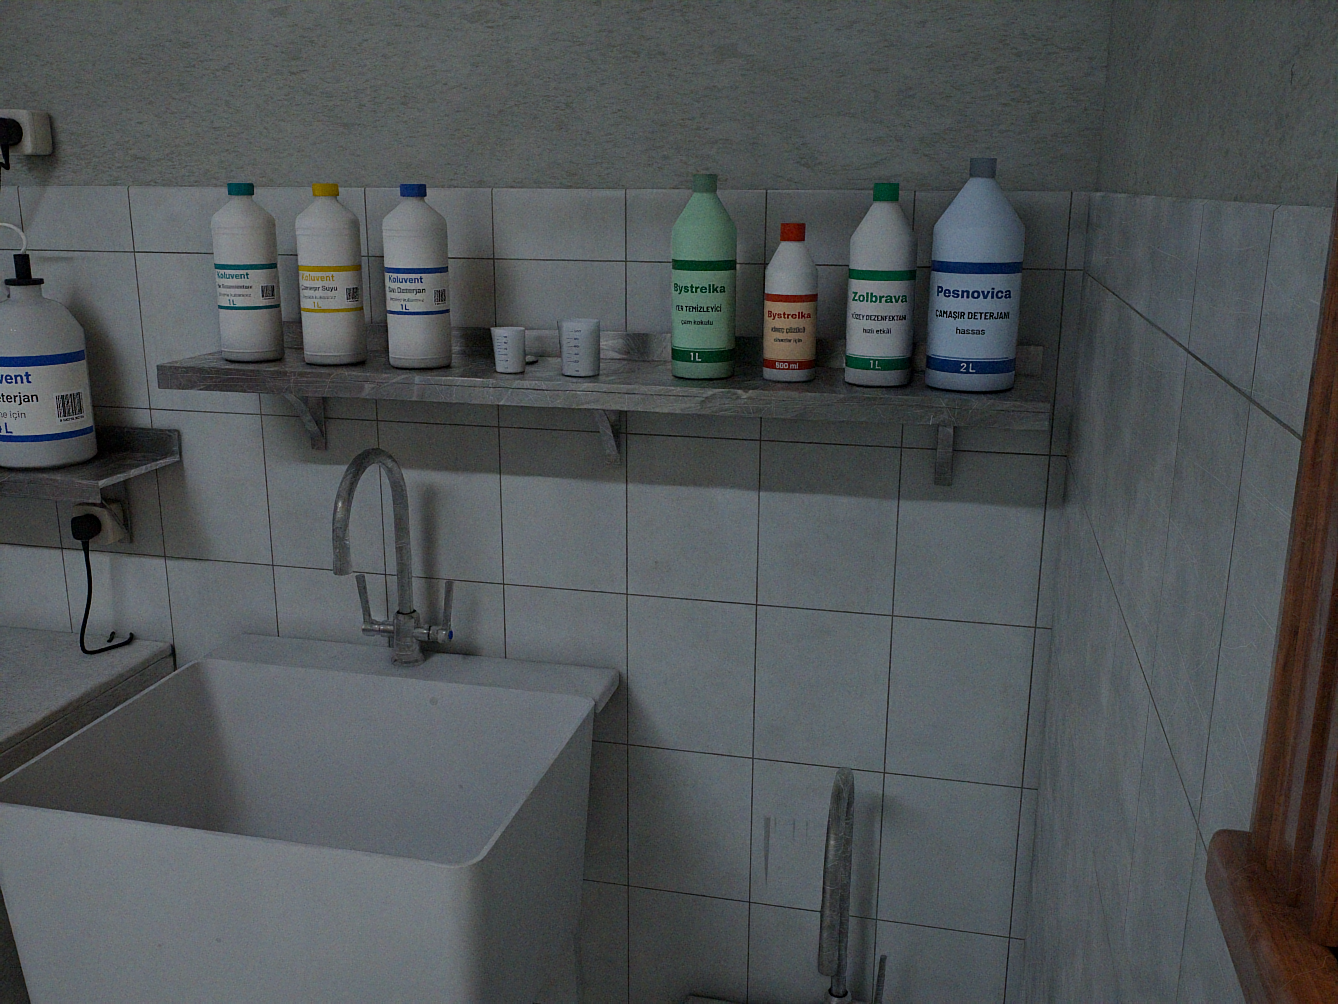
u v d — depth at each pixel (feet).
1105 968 3.405
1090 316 4.895
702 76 5.533
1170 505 2.856
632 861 6.567
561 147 5.758
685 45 5.517
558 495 6.157
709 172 5.628
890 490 5.762
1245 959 1.635
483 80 5.767
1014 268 4.901
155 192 6.269
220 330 5.770
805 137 5.493
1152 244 3.387
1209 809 2.260
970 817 6.062
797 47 5.409
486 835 6.211
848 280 5.141
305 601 6.648
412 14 5.769
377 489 6.384
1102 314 4.482
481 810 6.192
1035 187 5.322
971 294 4.894
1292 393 1.879
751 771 6.277
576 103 5.692
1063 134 5.246
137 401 6.590
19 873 4.973
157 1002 5.010
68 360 6.174
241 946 4.811
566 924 5.839
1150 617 3.033
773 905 6.434
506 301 5.975
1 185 6.495
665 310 5.803
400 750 6.236
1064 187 5.295
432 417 6.214
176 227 6.289
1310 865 1.622
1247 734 2.019
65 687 6.270
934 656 5.906
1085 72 5.168
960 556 5.760
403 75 5.850
